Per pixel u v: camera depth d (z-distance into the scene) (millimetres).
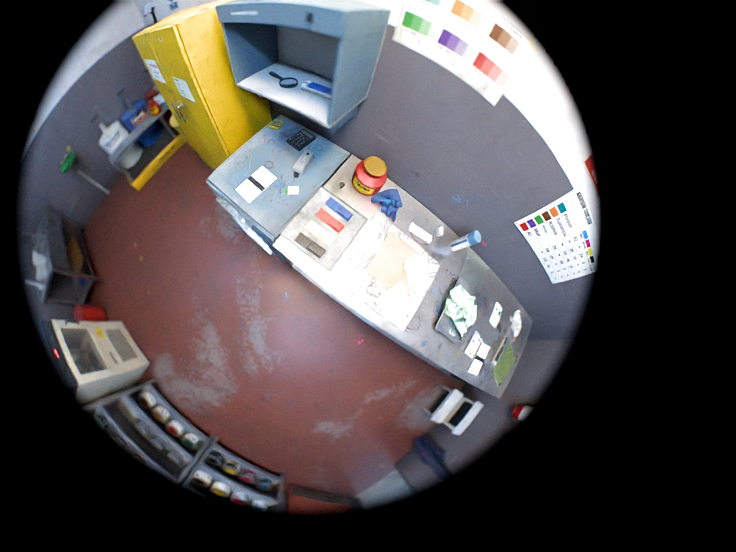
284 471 915
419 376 1382
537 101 216
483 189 636
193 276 1689
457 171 692
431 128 641
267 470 907
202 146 1505
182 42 455
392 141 844
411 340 765
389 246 895
